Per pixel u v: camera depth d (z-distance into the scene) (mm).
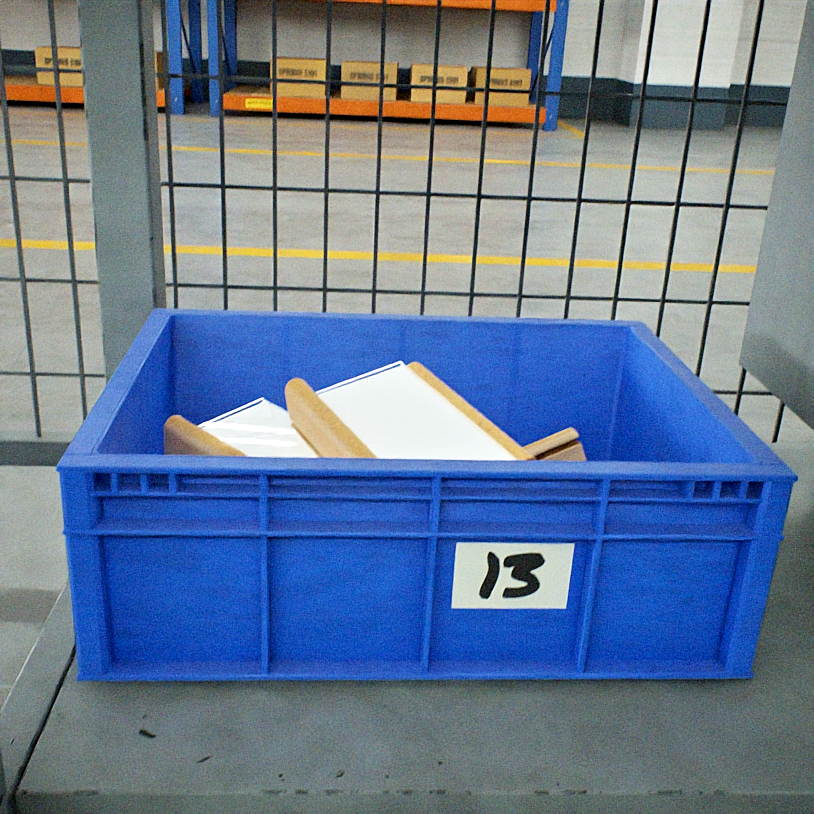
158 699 566
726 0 5778
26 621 931
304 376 799
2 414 1393
